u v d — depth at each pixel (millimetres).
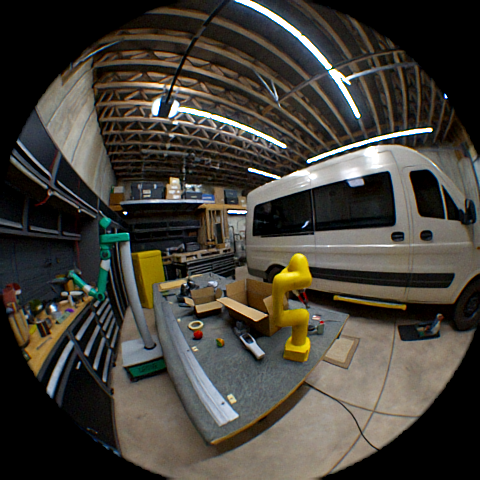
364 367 761
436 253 632
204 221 5642
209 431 187
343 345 1216
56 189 415
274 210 4313
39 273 369
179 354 627
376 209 3671
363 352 967
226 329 916
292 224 4626
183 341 756
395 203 1102
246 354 651
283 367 520
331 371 909
